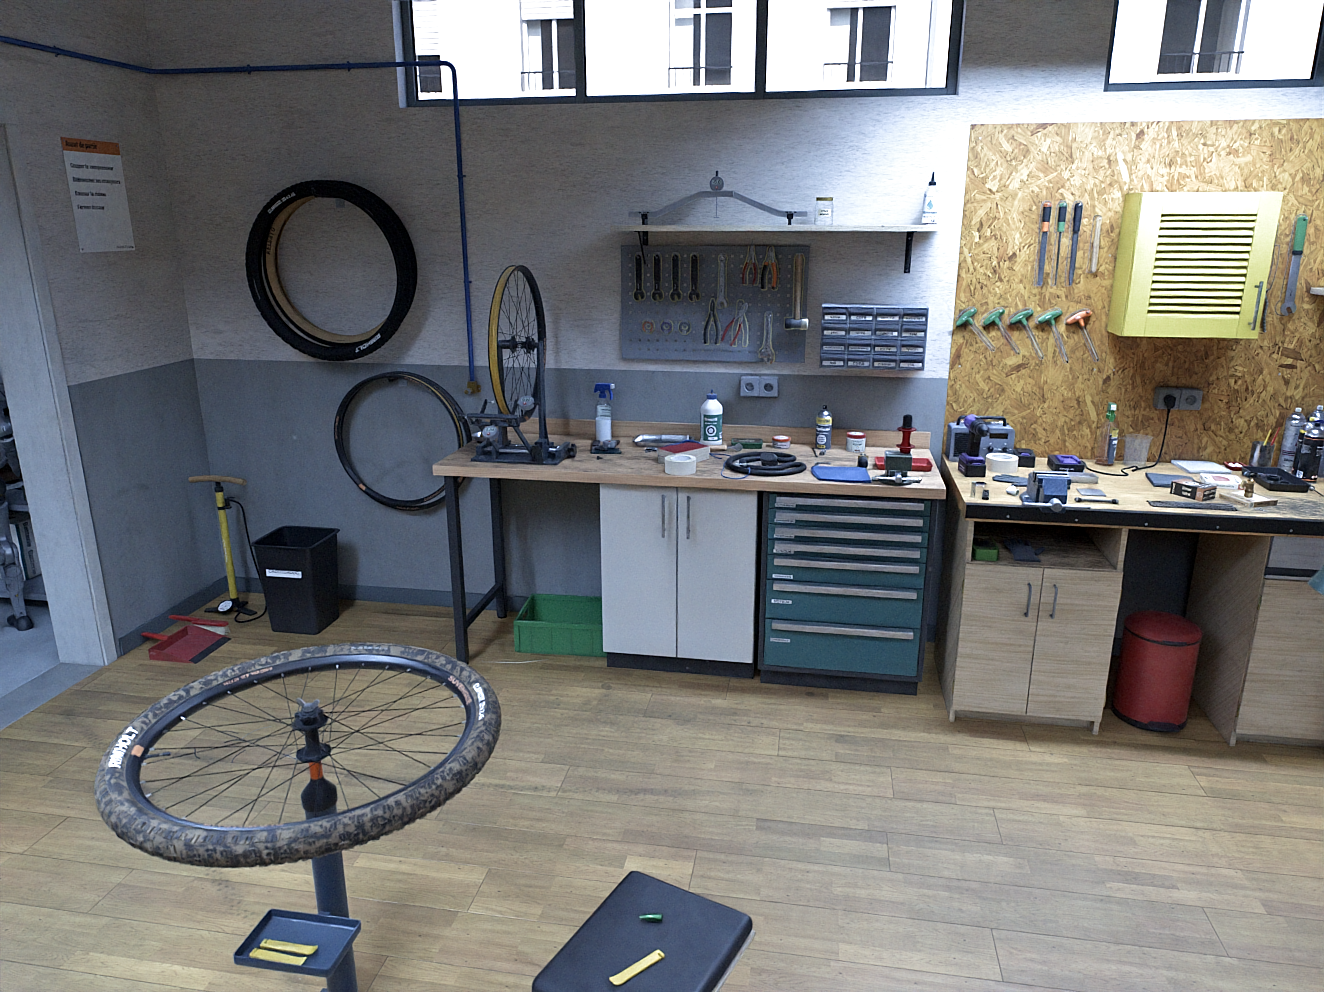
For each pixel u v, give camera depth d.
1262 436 3.542
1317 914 2.430
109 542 3.786
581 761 3.119
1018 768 3.077
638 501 3.479
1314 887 2.528
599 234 3.765
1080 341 3.560
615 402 3.951
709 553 3.487
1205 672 3.426
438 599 4.357
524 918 2.418
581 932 1.778
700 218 3.679
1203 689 3.437
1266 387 3.492
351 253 3.970
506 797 2.925
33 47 3.292
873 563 3.366
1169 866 2.610
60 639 3.786
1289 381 3.472
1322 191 3.282
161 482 4.070
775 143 3.553
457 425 4.013
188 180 4.005
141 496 3.953
